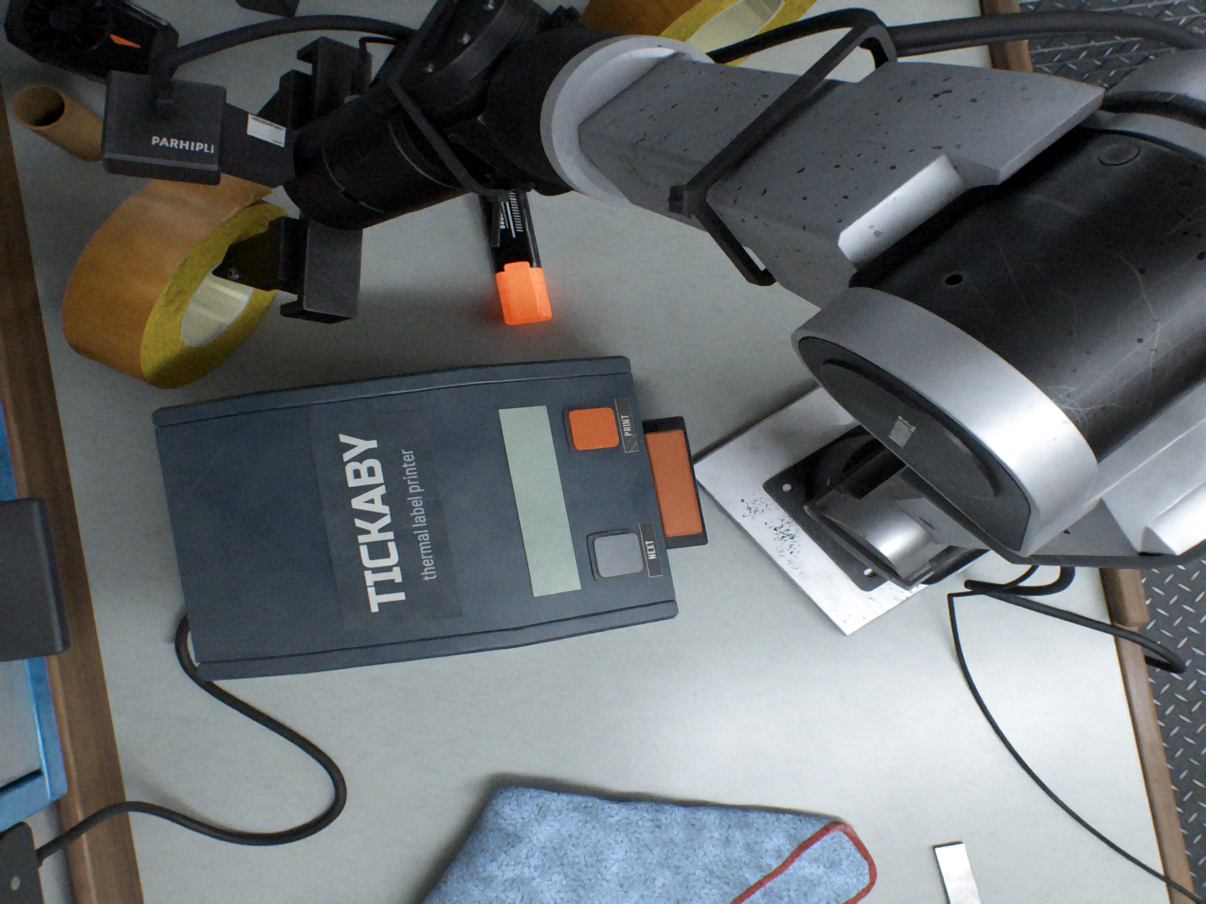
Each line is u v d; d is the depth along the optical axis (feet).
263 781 2.036
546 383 1.652
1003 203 0.663
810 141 0.772
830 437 2.016
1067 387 0.612
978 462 0.640
